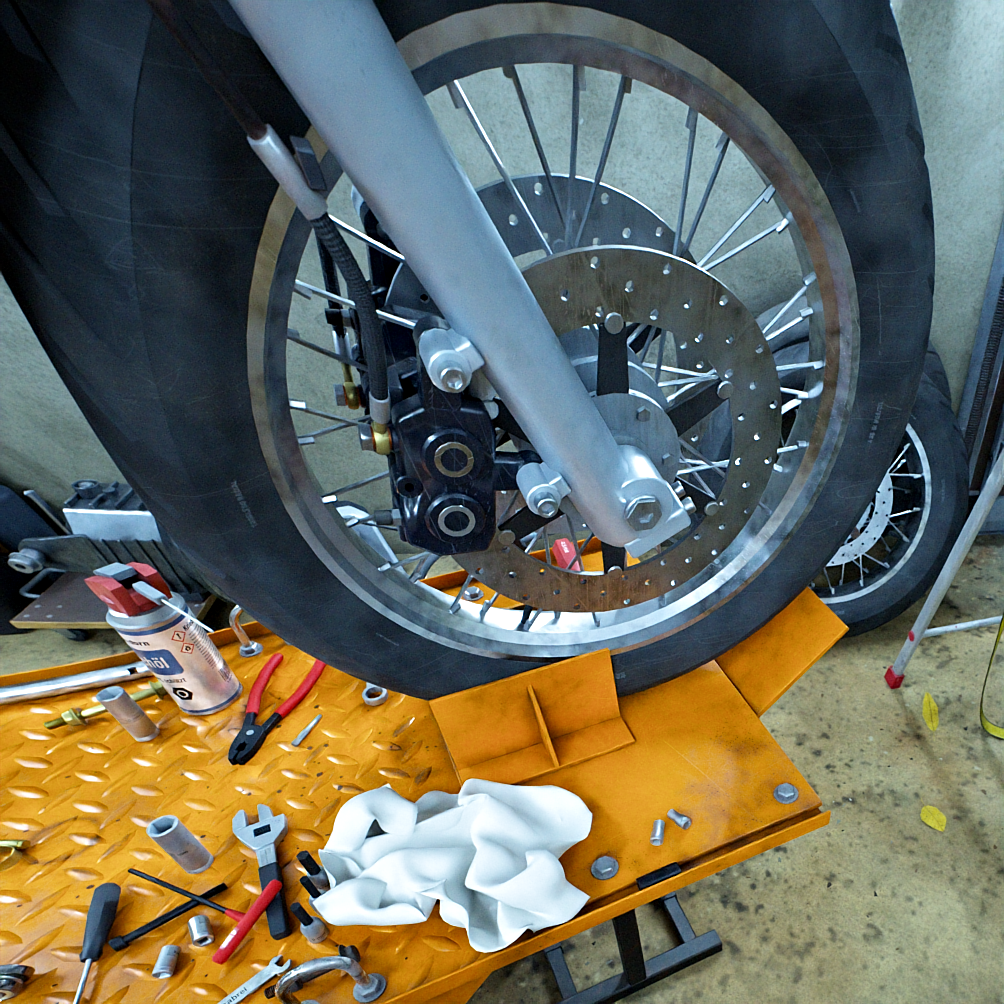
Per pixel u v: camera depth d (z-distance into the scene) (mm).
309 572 597
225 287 450
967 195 1568
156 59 391
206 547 546
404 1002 634
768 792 789
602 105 1429
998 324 1685
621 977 1206
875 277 606
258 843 741
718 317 555
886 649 1810
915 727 1630
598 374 551
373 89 355
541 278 488
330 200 1508
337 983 655
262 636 973
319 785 804
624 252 496
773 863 1389
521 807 759
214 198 422
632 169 1493
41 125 402
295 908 647
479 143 1456
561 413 493
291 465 553
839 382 690
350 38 346
